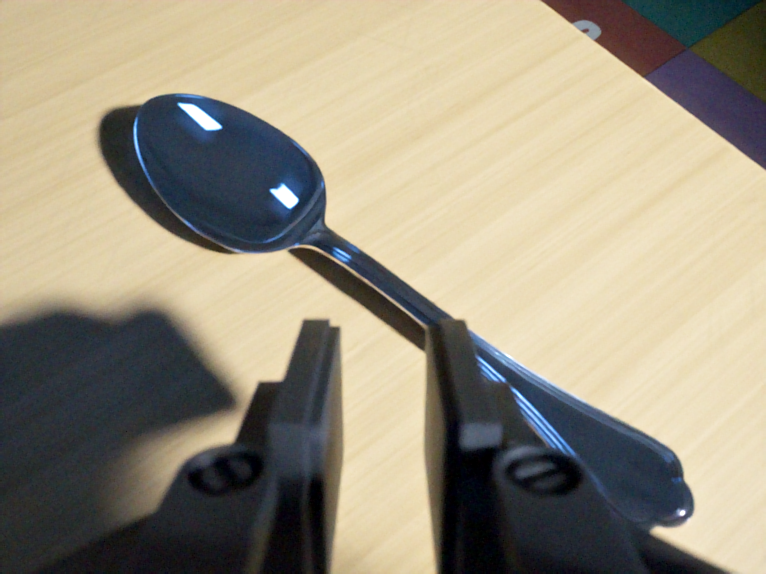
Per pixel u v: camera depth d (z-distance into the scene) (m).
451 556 0.087
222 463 0.078
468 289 0.190
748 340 0.181
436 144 0.217
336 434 0.105
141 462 0.165
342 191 0.207
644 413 0.171
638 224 0.201
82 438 0.169
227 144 0.209
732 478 0.163
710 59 1.222
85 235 0.200
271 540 0.074
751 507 0.159
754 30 1.261
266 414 0.096
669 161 0.213
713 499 0.160
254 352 0.180
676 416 0.171
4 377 0.177
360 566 0.153
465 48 0.239
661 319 0.185
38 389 0.175
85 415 0.172
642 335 0.182
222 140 0.209
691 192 0.206
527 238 0.198
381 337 0.182
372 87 0.230
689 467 0.164
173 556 0.061
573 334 0.182
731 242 0.197
